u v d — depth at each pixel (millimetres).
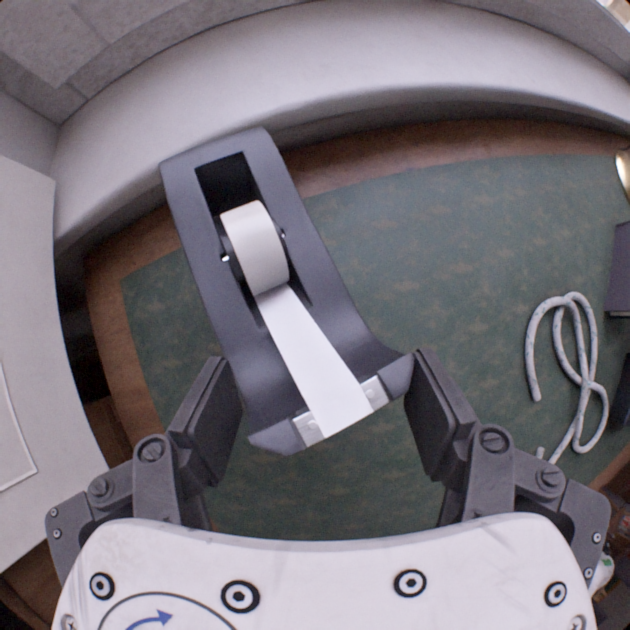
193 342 234
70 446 128
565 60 131
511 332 217
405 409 101
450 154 219
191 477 61
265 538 234
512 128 212
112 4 62
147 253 238
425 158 221
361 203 224
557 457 203
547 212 211
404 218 222
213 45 160
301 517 231
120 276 240
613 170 196
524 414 216
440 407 66
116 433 283
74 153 170
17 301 113
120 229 265
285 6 156
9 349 99
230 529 236
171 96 163
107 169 167
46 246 150
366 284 225
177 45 164
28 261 128
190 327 234
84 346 848
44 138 152
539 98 148
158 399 238
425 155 221
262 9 152
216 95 160
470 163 217
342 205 225
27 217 125
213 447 73
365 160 224
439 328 221
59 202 171
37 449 97
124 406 242
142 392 240
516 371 217
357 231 225
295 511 231
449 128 218
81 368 1054
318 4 154
